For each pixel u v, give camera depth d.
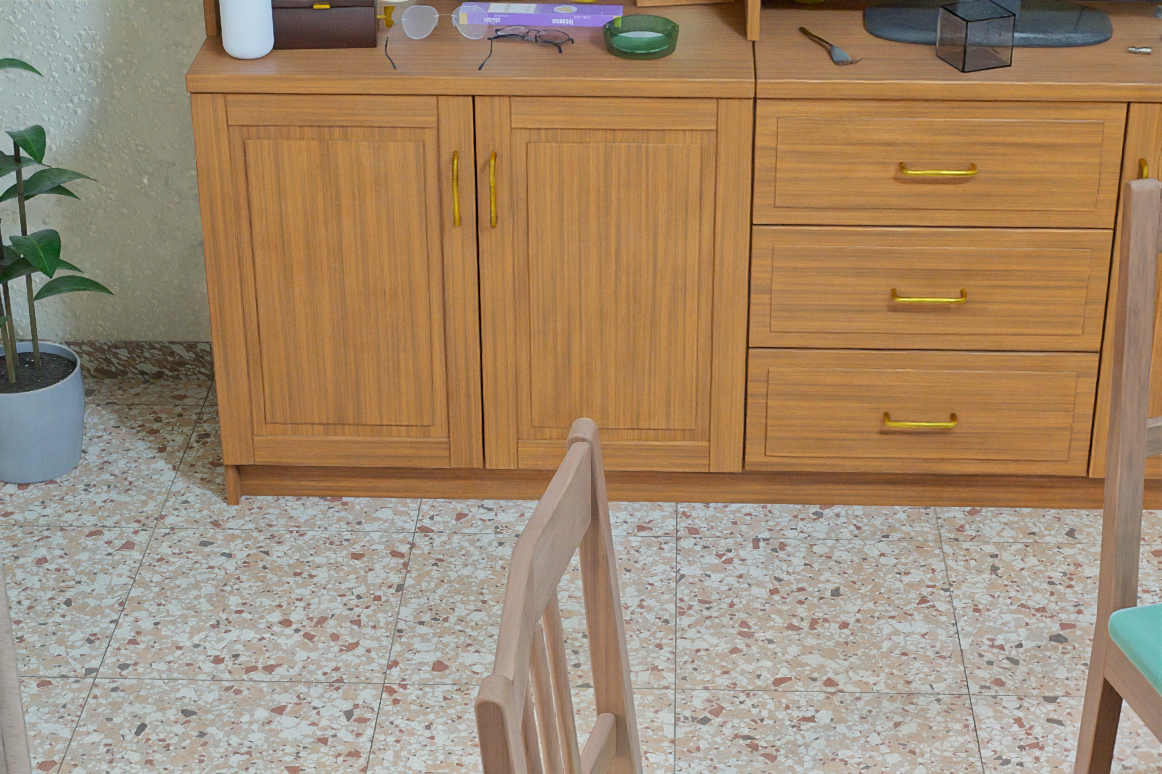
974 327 3.375
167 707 3.120
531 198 3.314
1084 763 2.605
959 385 3.420
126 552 3.474
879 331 3.384
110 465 3.710
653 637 3.265
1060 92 3.194
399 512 3.575
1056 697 3.131
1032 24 3.369
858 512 3.568
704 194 3.306
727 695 3.139
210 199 3.333
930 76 3.211
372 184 3.314
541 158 3.285
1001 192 3.275
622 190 3.303
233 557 3.460
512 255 3.356
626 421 3.477
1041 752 3.022
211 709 3.116
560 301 3.389
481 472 3.584
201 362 3.955
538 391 3.460
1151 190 2.324
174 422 3.838
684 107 3.239
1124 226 2.347
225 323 3.425
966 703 3.120
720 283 3.363
